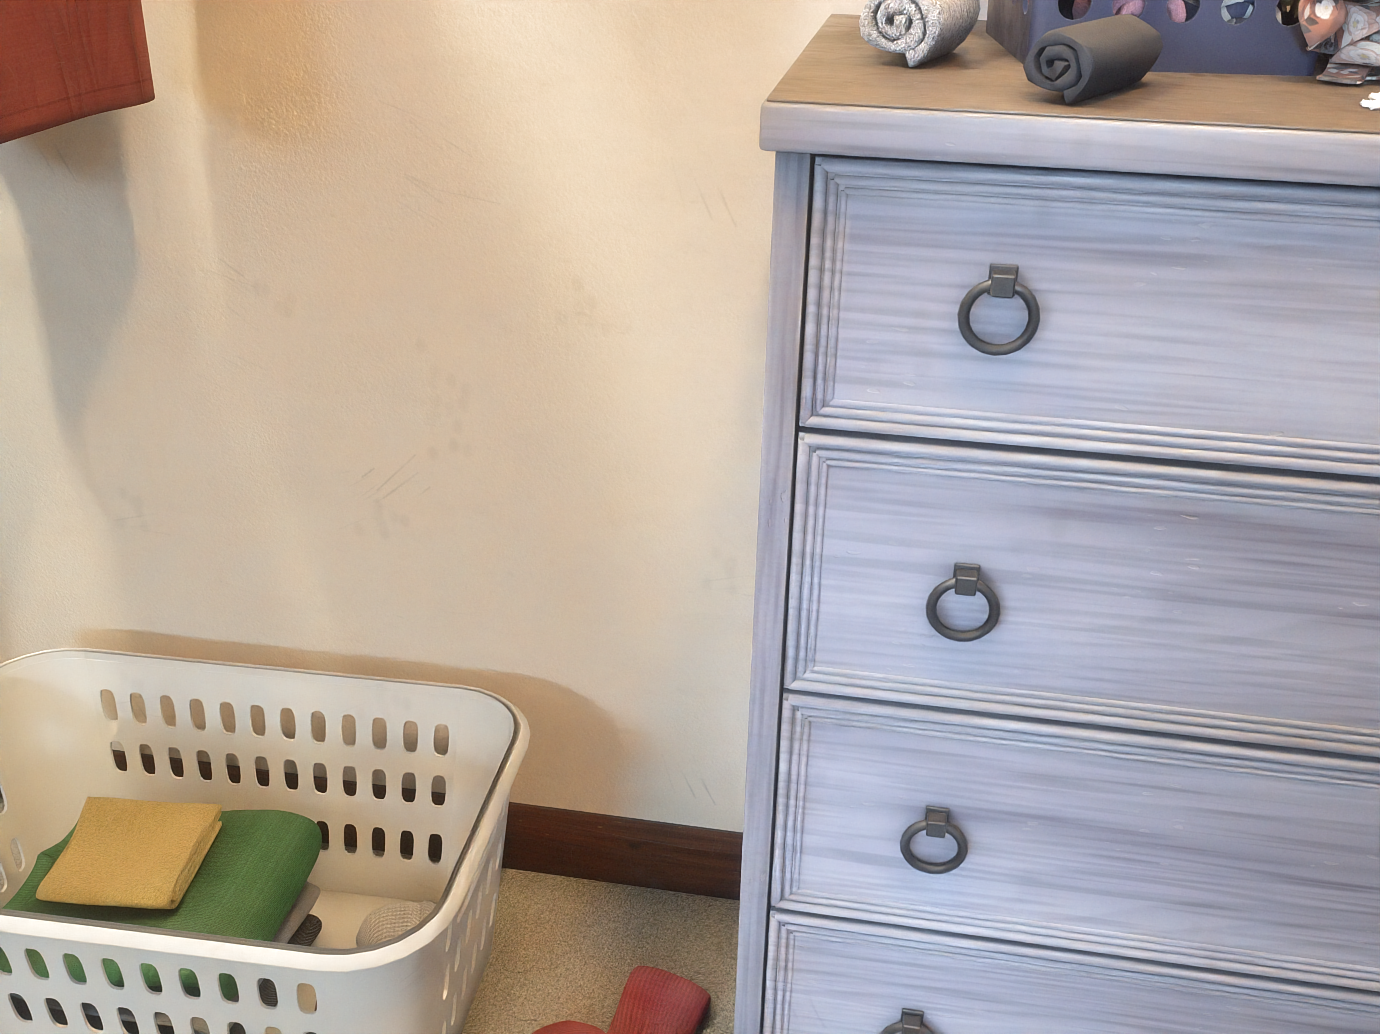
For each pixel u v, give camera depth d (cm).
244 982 111.8
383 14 119.0
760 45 114.6
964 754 92.6
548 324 128.5
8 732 144.6
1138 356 79.1
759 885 100.1
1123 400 80.4
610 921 148.9
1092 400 80.7
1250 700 87.2
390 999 113.1
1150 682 87.9
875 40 85.9
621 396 130.3
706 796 148.5
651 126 119.0
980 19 110.9
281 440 138.8
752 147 118.3
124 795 151.4
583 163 121.5
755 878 99.9
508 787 128.3
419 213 126.1
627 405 130.6
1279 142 71.7
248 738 146.8
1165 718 88.6
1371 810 89.0
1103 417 81.0
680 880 152.5
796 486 86.2
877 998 103.0
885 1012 103.4
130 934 109.7
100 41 107.9
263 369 135.7
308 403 136.5
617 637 141.8
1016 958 98.9
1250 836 91.4
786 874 99.3
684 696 143.5
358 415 136.1
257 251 130.5
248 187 127.9
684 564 136.8
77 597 151.8
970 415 82.3
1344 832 90.0
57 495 146.5
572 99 119.2
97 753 150.0
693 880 152.2
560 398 131.5
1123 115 73.2
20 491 147.1
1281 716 87.3
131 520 146.2
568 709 146.8
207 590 148.4
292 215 128.3
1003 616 87.7
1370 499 80.2
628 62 117.1
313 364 134.5
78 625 153.5
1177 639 86.3
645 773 148.6
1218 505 82.1
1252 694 87.0
